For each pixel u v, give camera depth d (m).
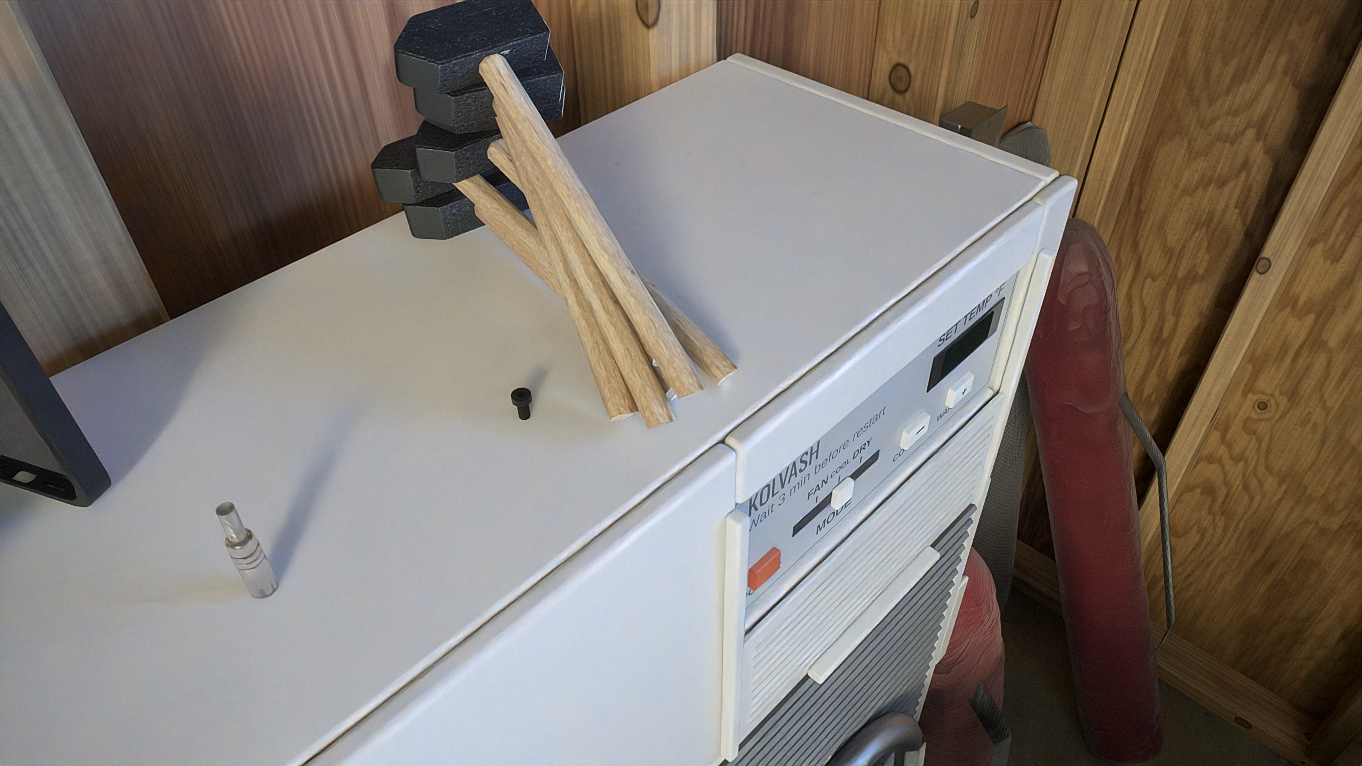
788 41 0.897
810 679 0.612
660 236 0.506
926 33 0.952
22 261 0.421
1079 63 1.309
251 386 0.424
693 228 0.511
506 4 0.425
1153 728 1.621
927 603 0.747
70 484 0.379
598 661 0.384
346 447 0.395
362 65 0.594
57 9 0.464
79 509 0.373
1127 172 1.444
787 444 0.419
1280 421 1.496
